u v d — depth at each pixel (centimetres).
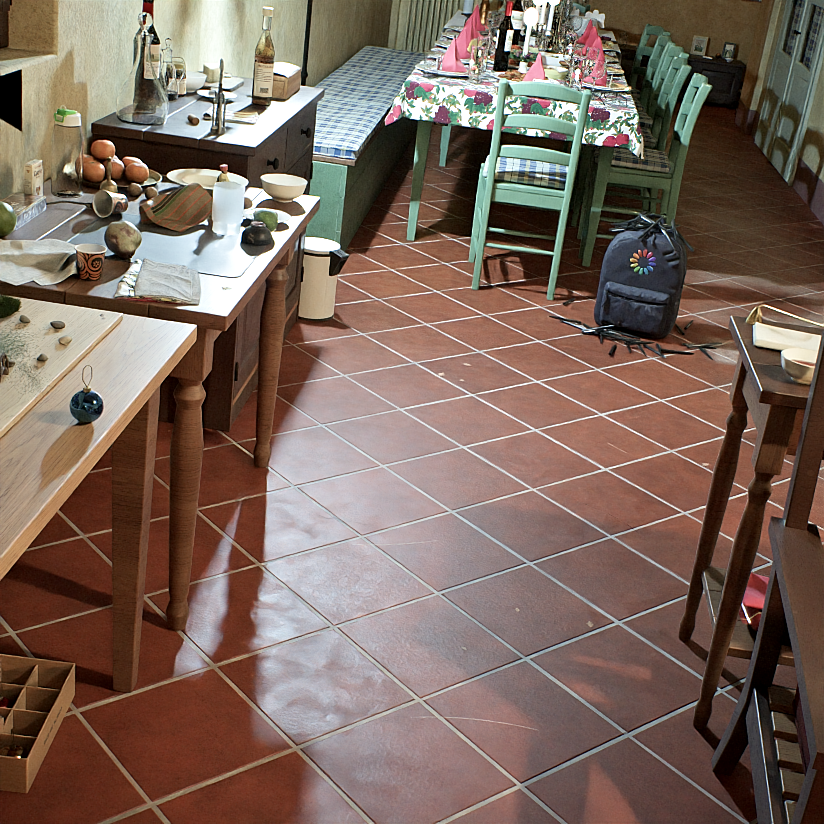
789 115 859.1
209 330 246.6
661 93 659.5
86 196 303.0
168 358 214.1
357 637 279.6
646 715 265.9
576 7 901.4
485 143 836.4
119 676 250.0
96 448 180.5
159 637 270.4
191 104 379.6
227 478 343.0
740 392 268.9
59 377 199.1
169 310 237.9
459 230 618.6
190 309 238.0
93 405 184.0
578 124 502.8
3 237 265.0
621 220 624.6
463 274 549.7
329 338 454.8
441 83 542.0
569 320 503.7
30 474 169.6
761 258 640.3
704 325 524.0
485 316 499.7
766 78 977.0
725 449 275.2
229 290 251.2
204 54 451.5
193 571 296.7
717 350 495.8
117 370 206.4
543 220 658.6
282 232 295.0
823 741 164.7
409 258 562.5
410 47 1000.4
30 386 193.3
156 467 343.9
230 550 307.7
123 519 235.1
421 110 538.3
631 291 492.1
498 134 507.6
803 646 184.3
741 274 606.7
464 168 754.8
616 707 267.3
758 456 237.8
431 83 538.5
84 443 180.2
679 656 288.6
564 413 415.9
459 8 996.9
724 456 275.6
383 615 289.2
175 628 273.0
